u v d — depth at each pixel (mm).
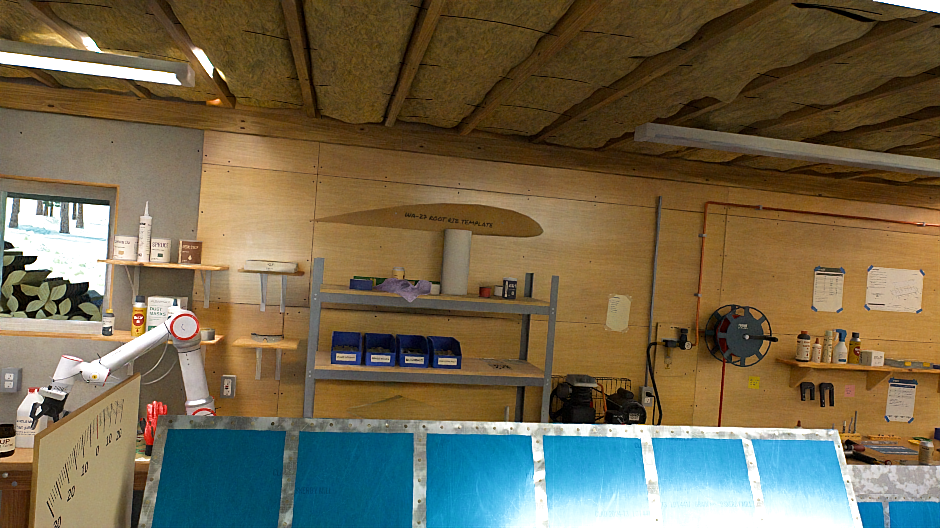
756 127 2836
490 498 1080
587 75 2307
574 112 2845
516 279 3227
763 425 3893
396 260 3410
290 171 3287
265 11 1864
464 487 1078
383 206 3388
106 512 927
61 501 763
